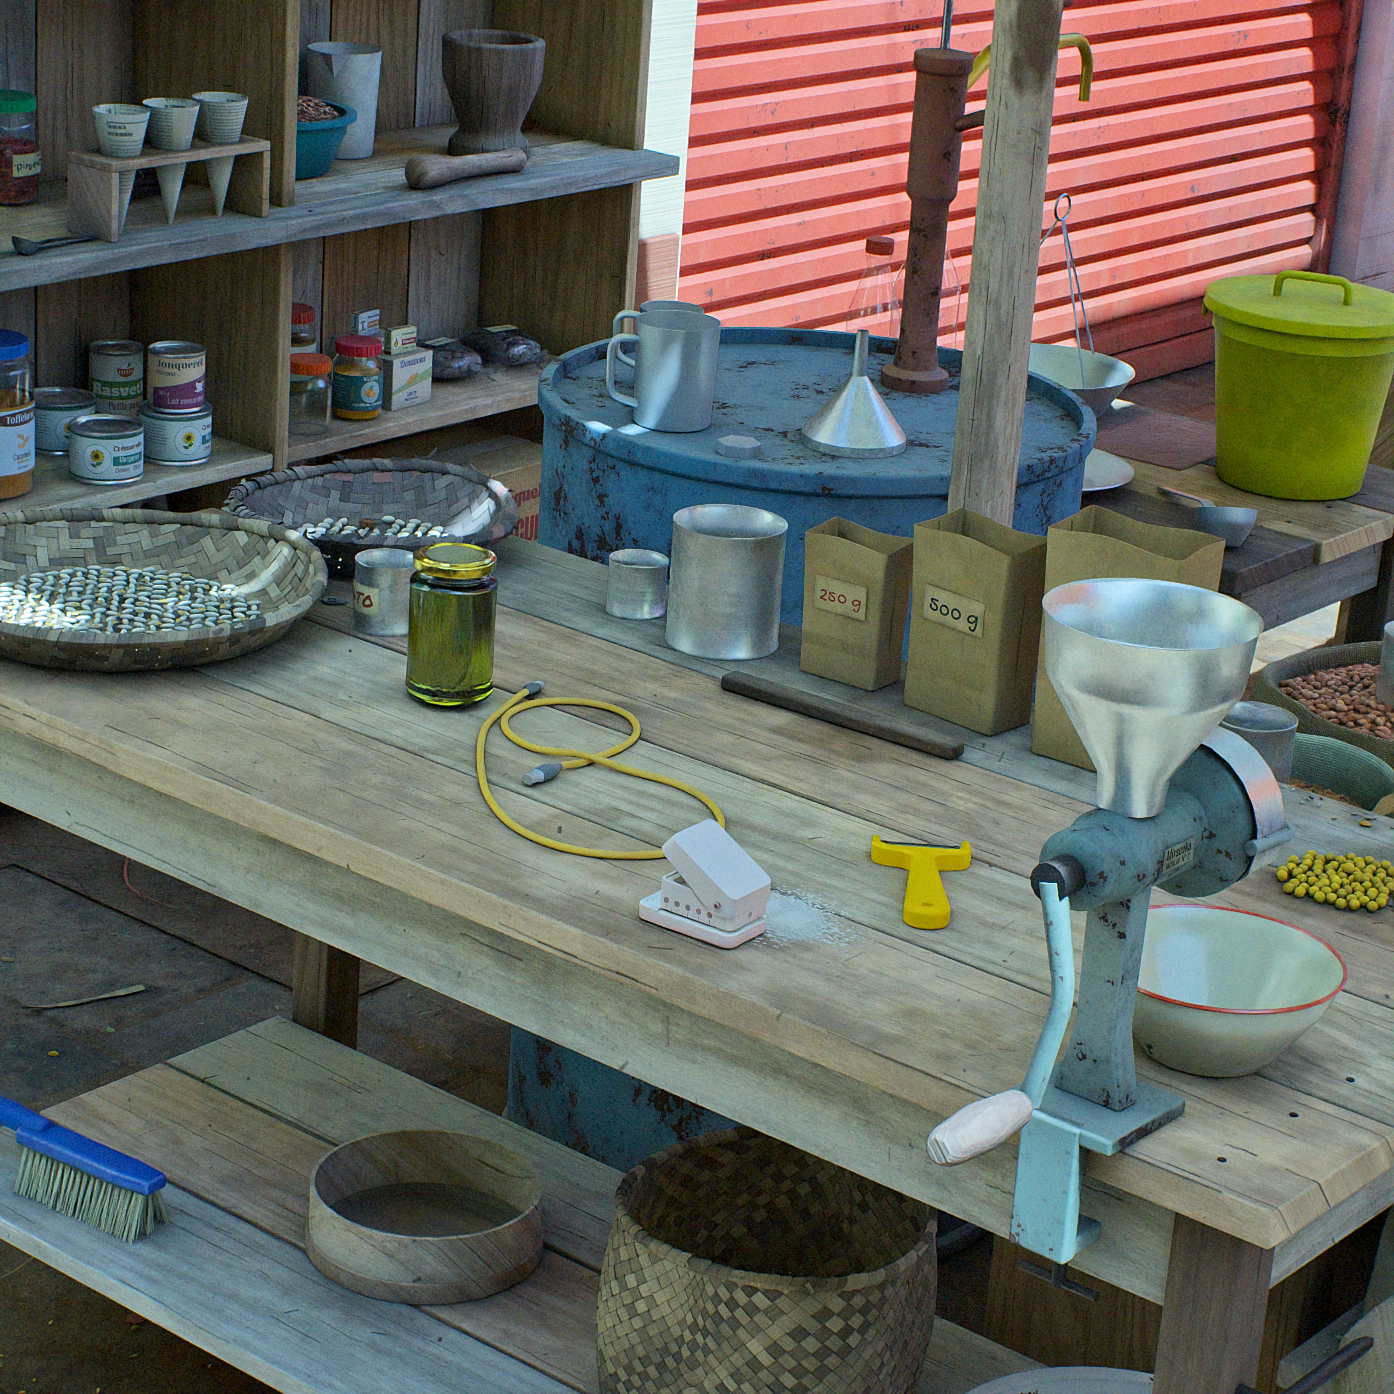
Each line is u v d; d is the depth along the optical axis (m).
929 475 3.251
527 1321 3.002
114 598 3.016
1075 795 2.745
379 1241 3.002
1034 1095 2.131
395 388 4.872
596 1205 3.209
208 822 2.723
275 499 3.269
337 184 4.679
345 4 4.930
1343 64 7.486
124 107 4.299
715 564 2.967
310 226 4.472
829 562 2.931
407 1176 3.201
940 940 2.455
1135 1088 2.200
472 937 2.558
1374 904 2.554
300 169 4.675
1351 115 7.557
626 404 3.396
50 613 2.984
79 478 4.456
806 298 6.206
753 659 3.003
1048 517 3.379
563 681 2.916
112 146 4.254
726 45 5.832
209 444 4.581
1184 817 2.154
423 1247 2.997
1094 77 6.774
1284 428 3.848
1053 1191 2.182
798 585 3.277
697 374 3.368
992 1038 2.307
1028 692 2.879
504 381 5.078
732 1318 2.712
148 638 2.808
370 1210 3.148
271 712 2.798
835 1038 2.298
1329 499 3.891
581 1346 2.968
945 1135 2.068
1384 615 4.006
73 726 2.744
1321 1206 2.155
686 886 2.422
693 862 2.410
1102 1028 2.180
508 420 5.340
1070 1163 2.168
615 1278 2.785
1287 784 3.041
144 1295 3.000
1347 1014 2.382
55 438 4.551
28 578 3.069
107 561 3.120
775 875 2.547
